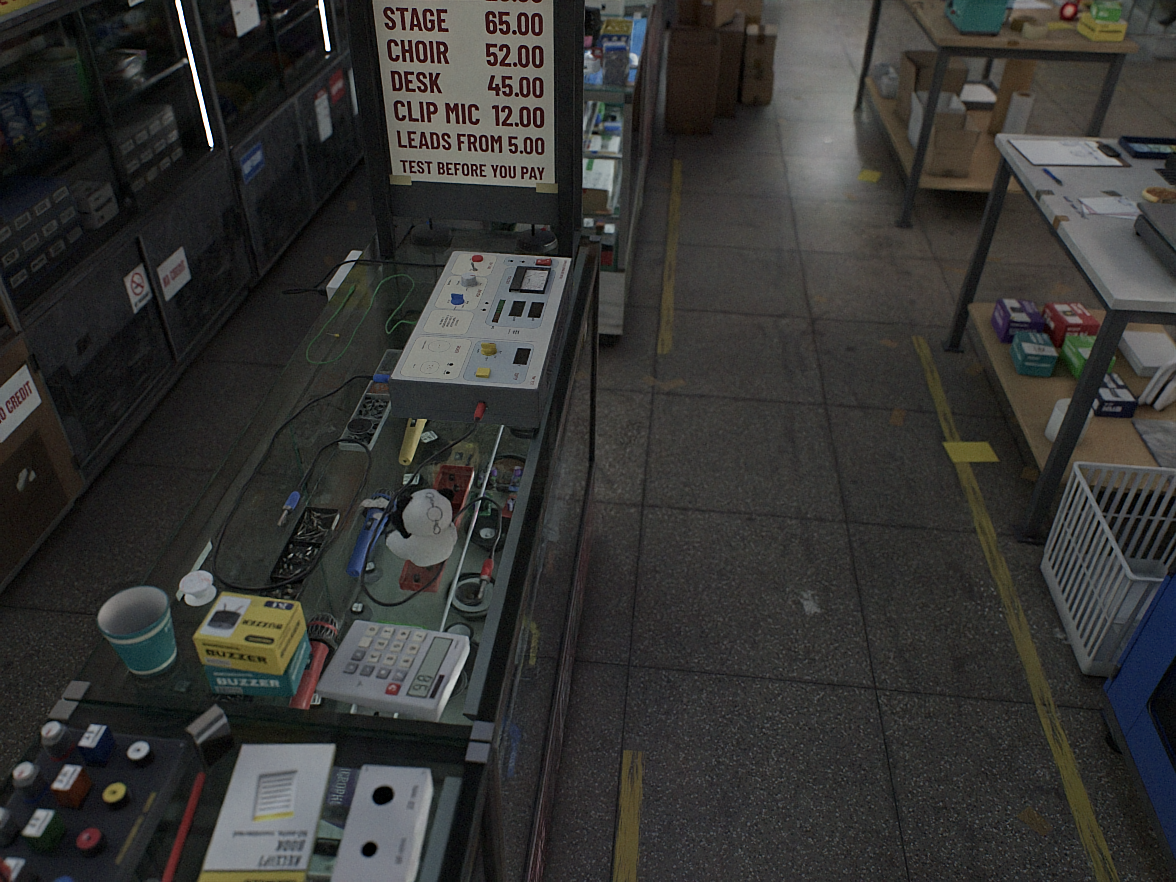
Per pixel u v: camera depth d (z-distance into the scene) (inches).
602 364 132.86
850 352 136.34
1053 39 150.96
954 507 109.09
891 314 145.51
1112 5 150.22
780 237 167.39
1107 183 107.09
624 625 93.97
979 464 115.64
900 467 114.95
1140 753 75.82
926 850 75.35
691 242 165.25
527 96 68.59
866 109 225.87
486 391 56.38
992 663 90.71
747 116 220.54
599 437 119.05
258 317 142.19
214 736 38.28
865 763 81.67
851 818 77.50
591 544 103.30
